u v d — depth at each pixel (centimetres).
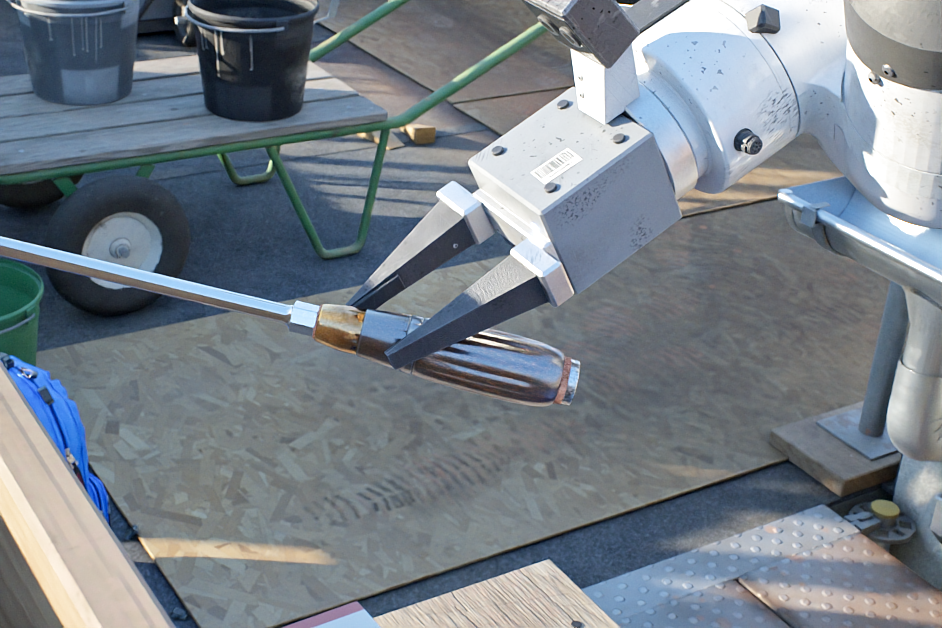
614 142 67.6
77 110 324.4
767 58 68.5
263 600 231.9
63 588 35.2
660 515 262.1
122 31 323.8
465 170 405.5
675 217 70.5
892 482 276.7
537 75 483.1
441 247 71.2
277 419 280.6
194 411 281.2
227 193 379.8
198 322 313.6
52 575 35.9
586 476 270.1
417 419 284.1
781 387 305.2
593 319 327.2
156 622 33.9
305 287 334.1
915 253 216.6
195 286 68.6
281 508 254.6
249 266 341.9
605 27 64.8
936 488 264.8
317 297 327.9
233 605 230.3
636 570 247.0
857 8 60.9
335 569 240.3
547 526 255.1
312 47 497.6
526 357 68.2
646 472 272.6
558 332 320.6
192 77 349.9
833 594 244.7
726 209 392.9
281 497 257.5
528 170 68.6
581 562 248.0
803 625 236.8
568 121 70.2
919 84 61.2
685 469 274.5
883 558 254.8
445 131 431.7
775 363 314.5
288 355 303.3
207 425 277.0
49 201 362.4
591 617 101.2
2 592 41.9
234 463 266.1
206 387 289.6
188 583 234.5
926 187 67.0
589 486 267.2
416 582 240.2
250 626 226.1
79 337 306.1
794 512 265.8
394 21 528.9
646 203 69.1
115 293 311.1
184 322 313.2
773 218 386.9
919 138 64.3
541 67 491.2
